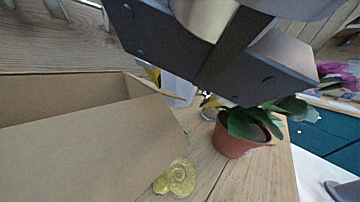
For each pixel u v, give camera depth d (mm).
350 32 759
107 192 66
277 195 186
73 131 71
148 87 171
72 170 63
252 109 177
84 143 71
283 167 241
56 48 285
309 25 973
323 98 922
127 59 428
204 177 199
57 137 66
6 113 153
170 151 105
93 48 338
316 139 831
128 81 241
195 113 426
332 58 923
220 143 238
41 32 257
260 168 231
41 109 178
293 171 234
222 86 68
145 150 92
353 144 703
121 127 90
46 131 64
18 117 163
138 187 76
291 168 241
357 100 903
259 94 61
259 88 57
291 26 1057
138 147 90
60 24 270
